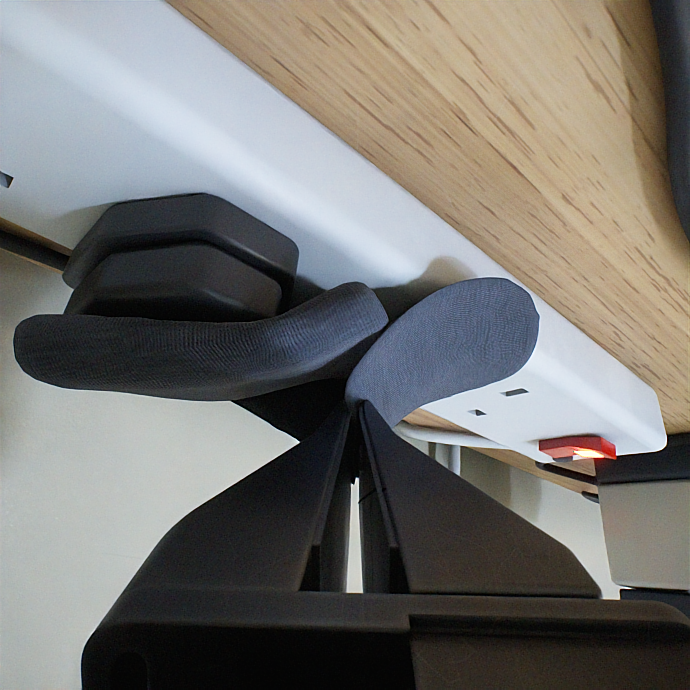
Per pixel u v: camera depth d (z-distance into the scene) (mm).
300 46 102
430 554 59
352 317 93
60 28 76
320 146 110
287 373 110
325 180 108
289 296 113
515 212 138
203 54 95
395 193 125
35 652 170
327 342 93
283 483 79
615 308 173
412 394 141
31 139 92
